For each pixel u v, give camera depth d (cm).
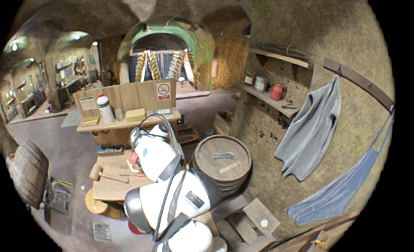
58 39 134.0
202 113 315.5
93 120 65.3
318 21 29.9
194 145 212.8
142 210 12.4
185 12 235.0
